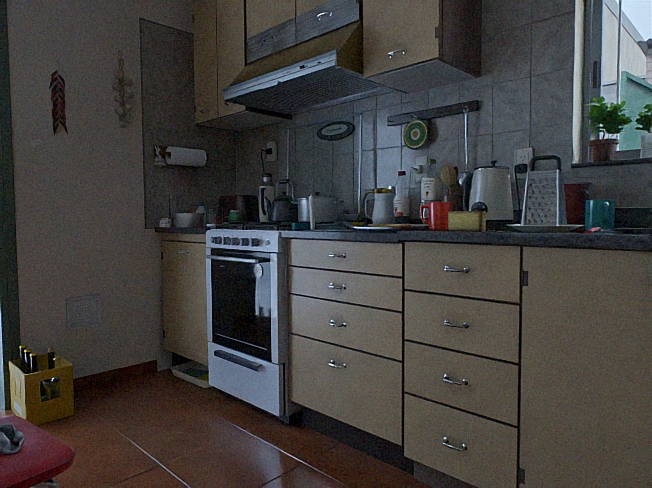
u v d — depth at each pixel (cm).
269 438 193.1
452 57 173.7
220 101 265.4
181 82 283.5
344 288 173.0
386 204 210.1
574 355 118.8
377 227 161.6
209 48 271.0
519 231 135.3
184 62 284.5
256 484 159.9
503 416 132.6
